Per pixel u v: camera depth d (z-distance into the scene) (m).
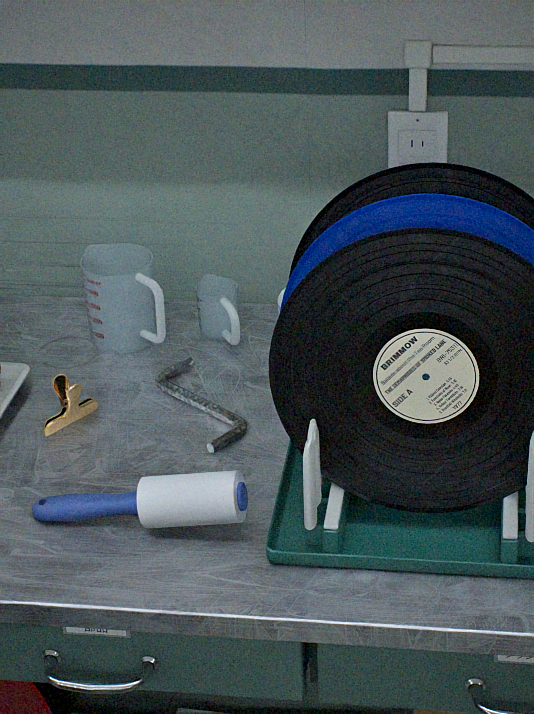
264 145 1.872
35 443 1.719
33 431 1.740
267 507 1.601
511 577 1.486
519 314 1.433
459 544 1.529
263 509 1.598
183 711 2.295
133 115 1.876
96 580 1.510
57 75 1.864
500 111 1.808
